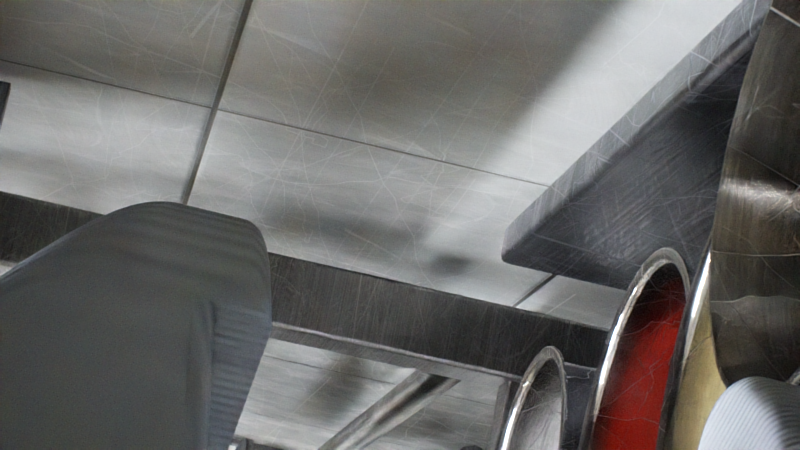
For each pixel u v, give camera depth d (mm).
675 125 725
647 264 732
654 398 769
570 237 902
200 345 66
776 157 423
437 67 794
